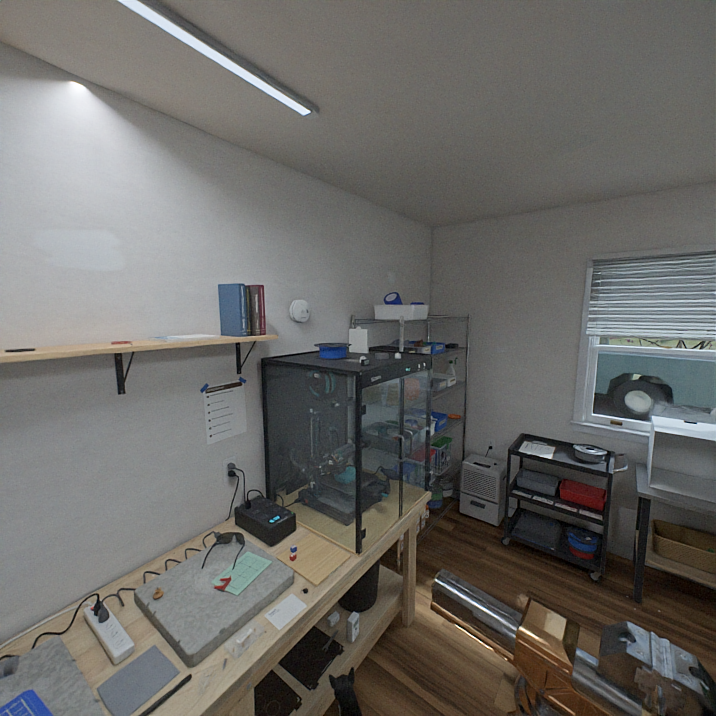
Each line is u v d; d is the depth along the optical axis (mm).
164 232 1433
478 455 3190
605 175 2066
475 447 3271
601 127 1520
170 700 976
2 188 1077
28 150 1114
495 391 3102
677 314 2307
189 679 1020
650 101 1342
